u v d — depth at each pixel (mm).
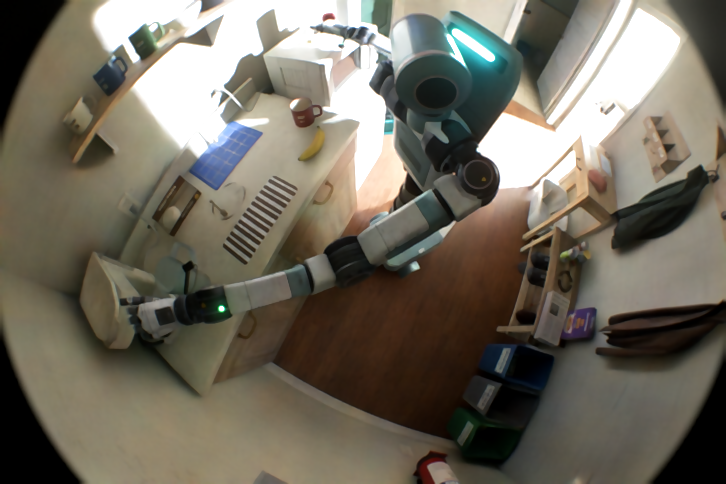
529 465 647
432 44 304
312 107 844
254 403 806
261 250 734
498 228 1740
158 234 744
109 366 343
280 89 997
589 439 437
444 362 1420
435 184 501
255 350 970
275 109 943
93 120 279
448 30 391
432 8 1755
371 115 1280
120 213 587
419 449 984
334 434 873
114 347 343
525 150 2028
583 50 1247
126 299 315
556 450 572
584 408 604
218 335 637
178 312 364
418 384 1371
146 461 177
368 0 1338
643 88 1545
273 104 956
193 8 352
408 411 1305
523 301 1385
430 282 1603
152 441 252
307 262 524
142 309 322
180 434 357
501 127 2114
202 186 813
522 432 903
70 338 249
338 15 795
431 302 1558
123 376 368
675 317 279
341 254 530
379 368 1411
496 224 1751
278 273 486
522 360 1328
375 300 1561
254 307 444
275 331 1144
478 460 933
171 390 511
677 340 220
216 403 633
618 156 1001
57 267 304
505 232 1730
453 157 487
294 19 915
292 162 844
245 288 440
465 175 469
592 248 1141
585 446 427
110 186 504
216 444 421
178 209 767
